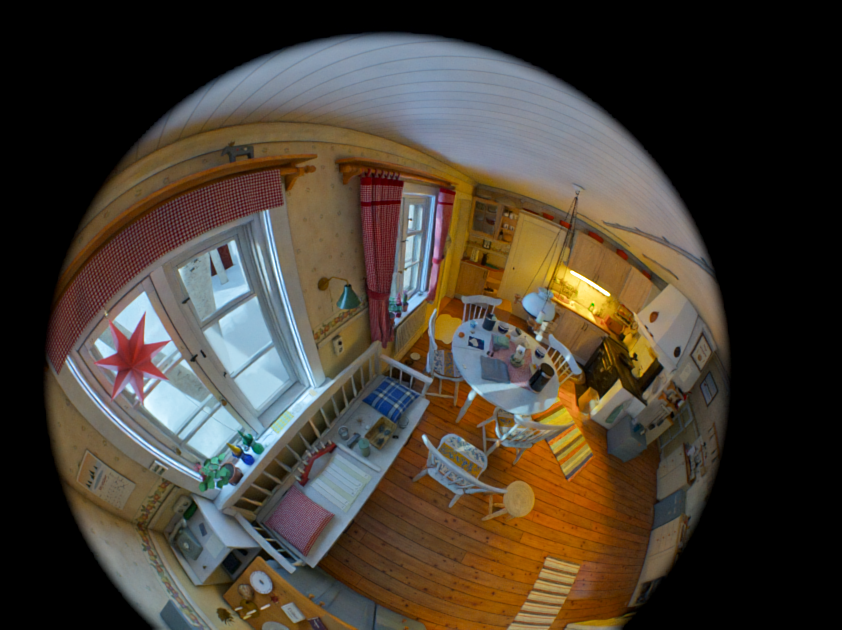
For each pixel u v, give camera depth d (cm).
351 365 155.8
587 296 258.2
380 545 142.4
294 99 17.2
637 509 103.9
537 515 148.2
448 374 209.3
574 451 189.2
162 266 39.6
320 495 131.0
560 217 204.9
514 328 222.6
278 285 89.2
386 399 175.0
